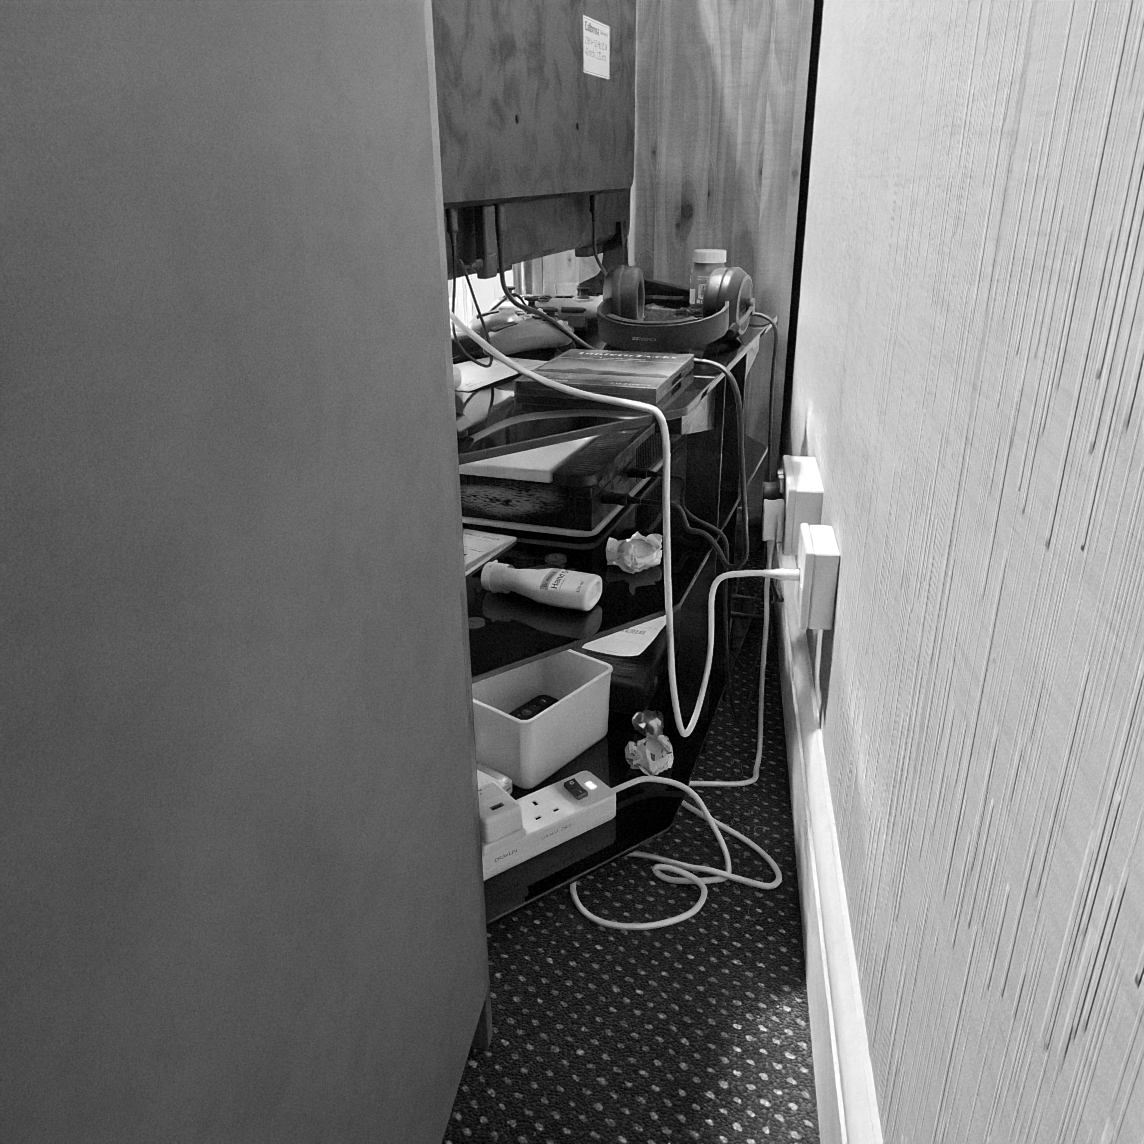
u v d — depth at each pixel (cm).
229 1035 35.2
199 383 30.9
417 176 51.0
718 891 98.1
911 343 62.9
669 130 155.9
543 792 100.5
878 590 70.5
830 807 89.2
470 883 71.2
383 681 49.8
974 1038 40.9
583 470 104.1
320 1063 44.0
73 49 24.2
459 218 96.9
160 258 28.4
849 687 82.4
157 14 27.6
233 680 34.1
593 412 81.0
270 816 37.6
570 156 113.3
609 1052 80.4
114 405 26.6
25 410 23.2
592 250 141.5
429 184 53.0
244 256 33.3
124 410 27.1
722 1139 73.1
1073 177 34.4
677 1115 75.0
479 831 73.2
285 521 37.5
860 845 72.5
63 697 25.1
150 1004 29.9
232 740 34.2
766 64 150.0
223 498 32.7
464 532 107.0
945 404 52.3
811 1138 73.1
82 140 24.7
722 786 114.5
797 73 149.8
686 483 108.2
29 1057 24.6
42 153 23.3
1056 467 34.6
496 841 91.7
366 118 43.6
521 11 95.0
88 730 26.2
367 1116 50.9
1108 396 30.2
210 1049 33.8
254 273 34.1
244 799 35.4
